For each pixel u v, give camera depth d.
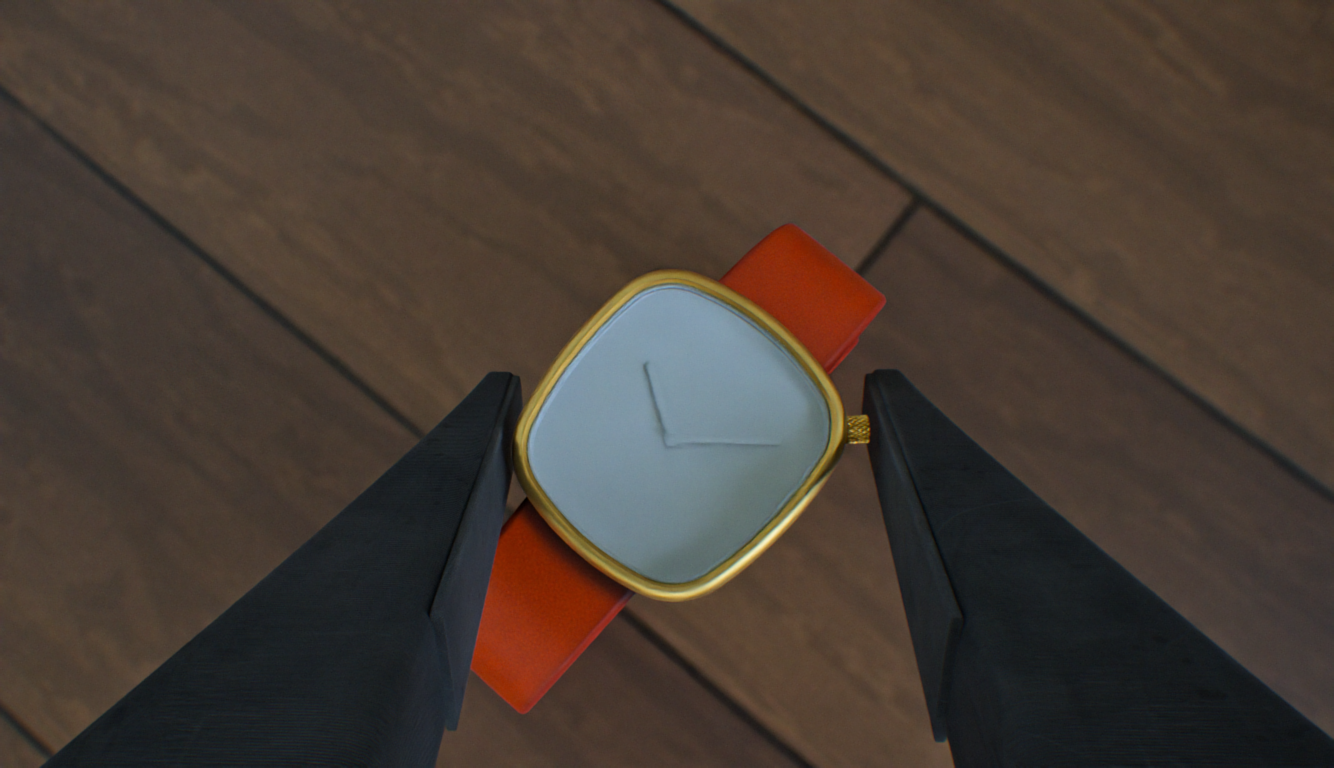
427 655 0.113
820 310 0.157
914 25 0.205
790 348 0.150
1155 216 0.198
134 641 0.216
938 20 0.204
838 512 0.201
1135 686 0.099
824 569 0.201
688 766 0.202
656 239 0.208
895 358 0.202
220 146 0.220
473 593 0.132
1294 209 0.195
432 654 0.115
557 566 0.153
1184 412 0.195
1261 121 0.196
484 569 0.139
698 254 0.207
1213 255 0.196
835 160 0.205
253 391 0.216
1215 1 0.199
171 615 0.215
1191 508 0.194
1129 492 0.195
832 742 0.199
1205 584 0.193
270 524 0.214
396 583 0.118
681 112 0.209
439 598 0.117
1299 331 0.193
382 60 0.217
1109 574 0.115
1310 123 0.195
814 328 0.156
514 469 0.152
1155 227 0.197
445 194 0.214
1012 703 0.099
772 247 0.161
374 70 0.217
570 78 0.212
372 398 0.213
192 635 0.215
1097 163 0.199
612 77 0.211
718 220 0.207
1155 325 0.196
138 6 0.224
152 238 0.220
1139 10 0.200
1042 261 0.199
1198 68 0.198
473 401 0.159
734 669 0.202
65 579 0.218
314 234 0.216
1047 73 0.201
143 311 0.220
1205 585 0.193
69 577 0.218
